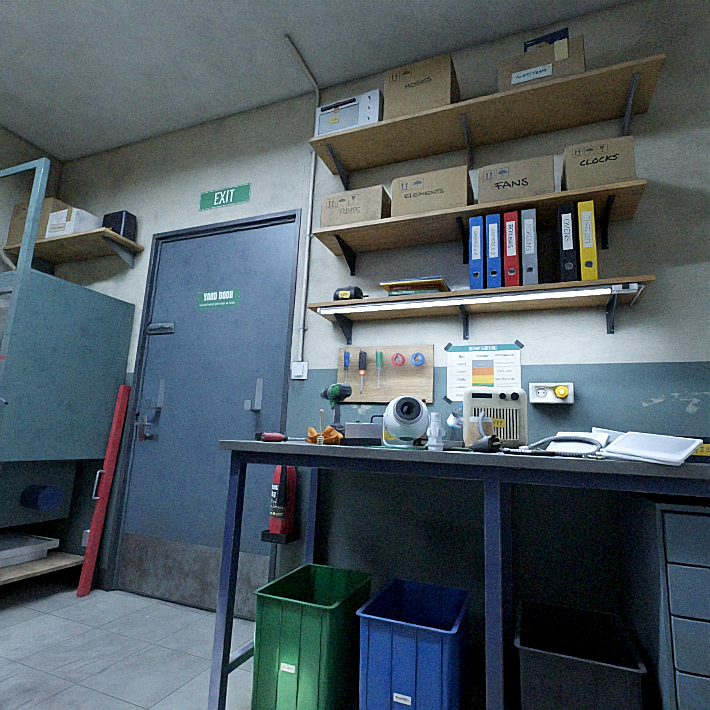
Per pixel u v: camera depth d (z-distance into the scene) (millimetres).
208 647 1792
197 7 2008
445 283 1803
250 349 2341
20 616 2002
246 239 2494
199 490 2295
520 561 1655
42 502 2203
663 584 1009
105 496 2394
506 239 1646
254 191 2492
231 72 2363
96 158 3099
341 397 1627
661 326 1626
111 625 1952
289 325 2229
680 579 989
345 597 1426
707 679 941
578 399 1683
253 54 2245
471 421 1431
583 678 1075
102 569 2393
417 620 1584
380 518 1881
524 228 1629
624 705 1037
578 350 1715
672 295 1632
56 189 3193
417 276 2025
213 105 2608
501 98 1743
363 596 1593
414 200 1830
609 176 1560
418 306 1746
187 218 2651
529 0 1911
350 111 2031
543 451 1158
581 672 1078
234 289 2458
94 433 2399
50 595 2263
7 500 2181
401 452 1211
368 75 2343
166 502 2360
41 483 2333
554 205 1657
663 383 1591
